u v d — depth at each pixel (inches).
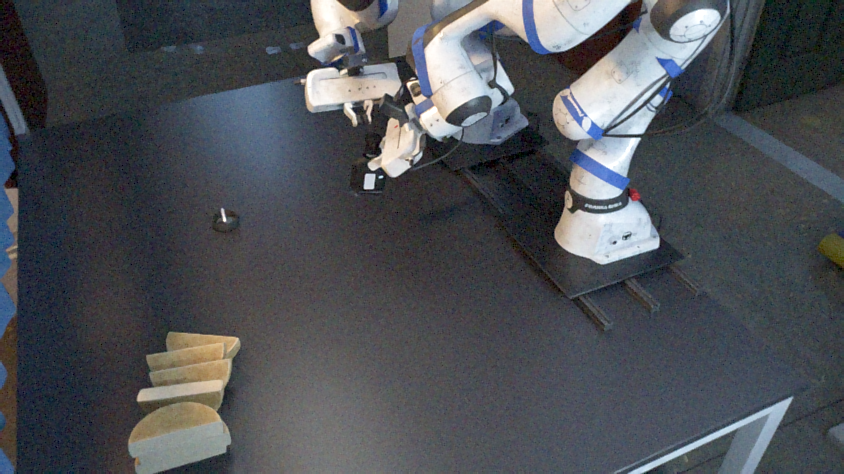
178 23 181.17
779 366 49.09
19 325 53.38
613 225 55.58
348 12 55.37
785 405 49.55
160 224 63.28
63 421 46.26
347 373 49.15
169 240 61.41
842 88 146.81
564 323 52.71
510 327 52.46
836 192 116.60
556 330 52.15
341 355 50.49
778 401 47.39
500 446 44.24
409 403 47.01
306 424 45.78
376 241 60.88
